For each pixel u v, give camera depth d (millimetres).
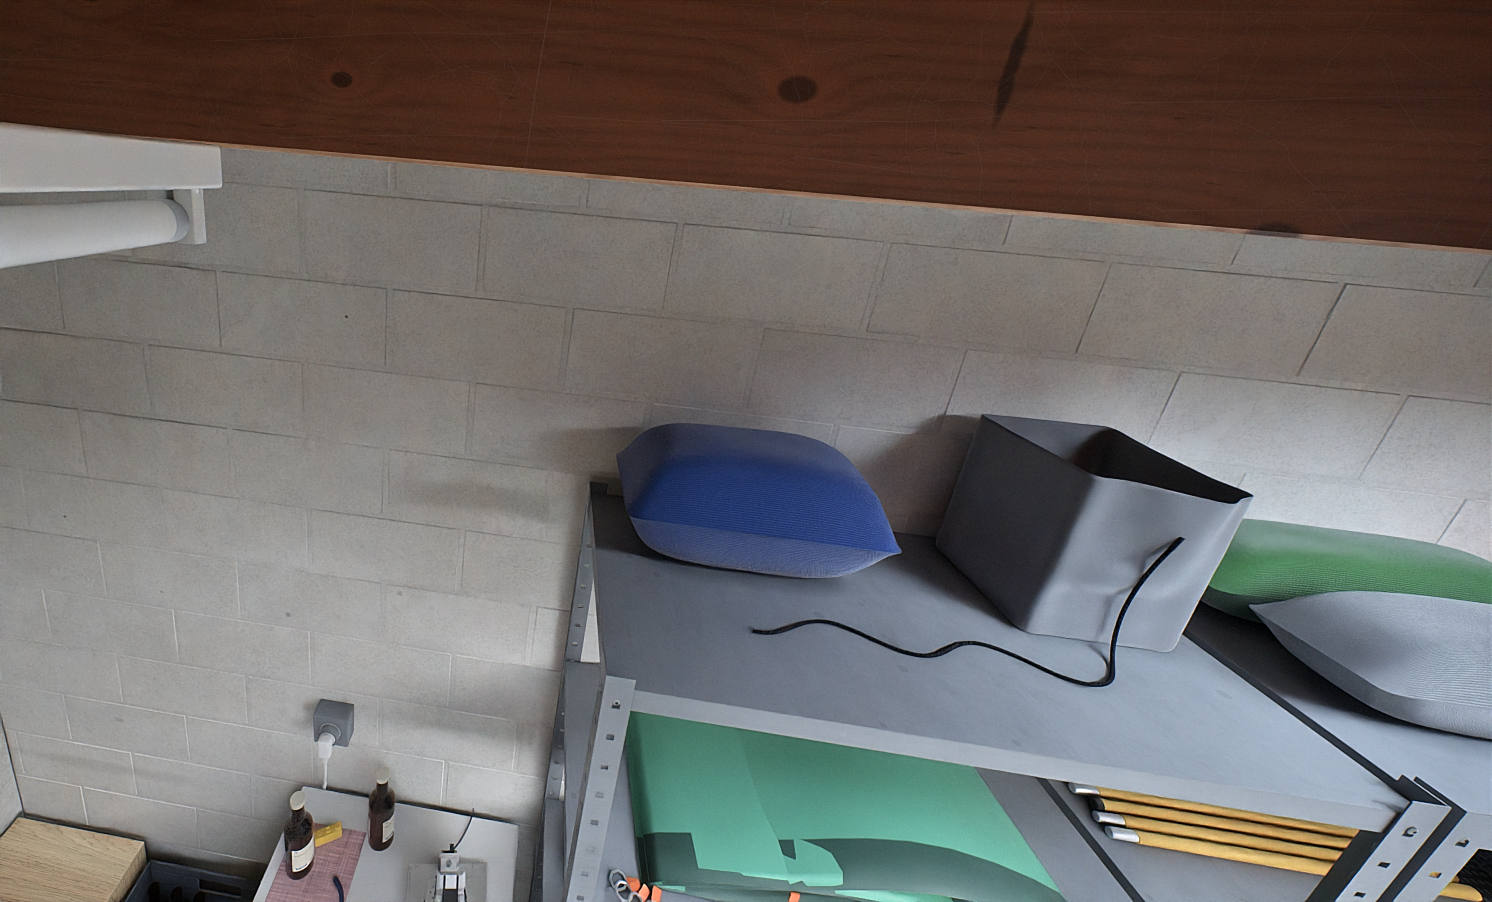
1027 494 820
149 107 446
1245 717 693
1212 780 610
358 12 409
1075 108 377
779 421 1005
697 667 698
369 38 413
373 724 1327
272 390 1102
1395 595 728
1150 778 615
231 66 430
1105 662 762
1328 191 374
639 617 771
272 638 1285
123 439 1175
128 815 1524
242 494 1183
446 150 430
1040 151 386
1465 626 679
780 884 794
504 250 973
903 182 401
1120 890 866
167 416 1148
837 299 934
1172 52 362
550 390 1039
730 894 812
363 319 1038
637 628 751
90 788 1511
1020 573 815
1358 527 945
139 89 443
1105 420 942
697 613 787
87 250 272
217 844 1517
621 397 1027
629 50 397
